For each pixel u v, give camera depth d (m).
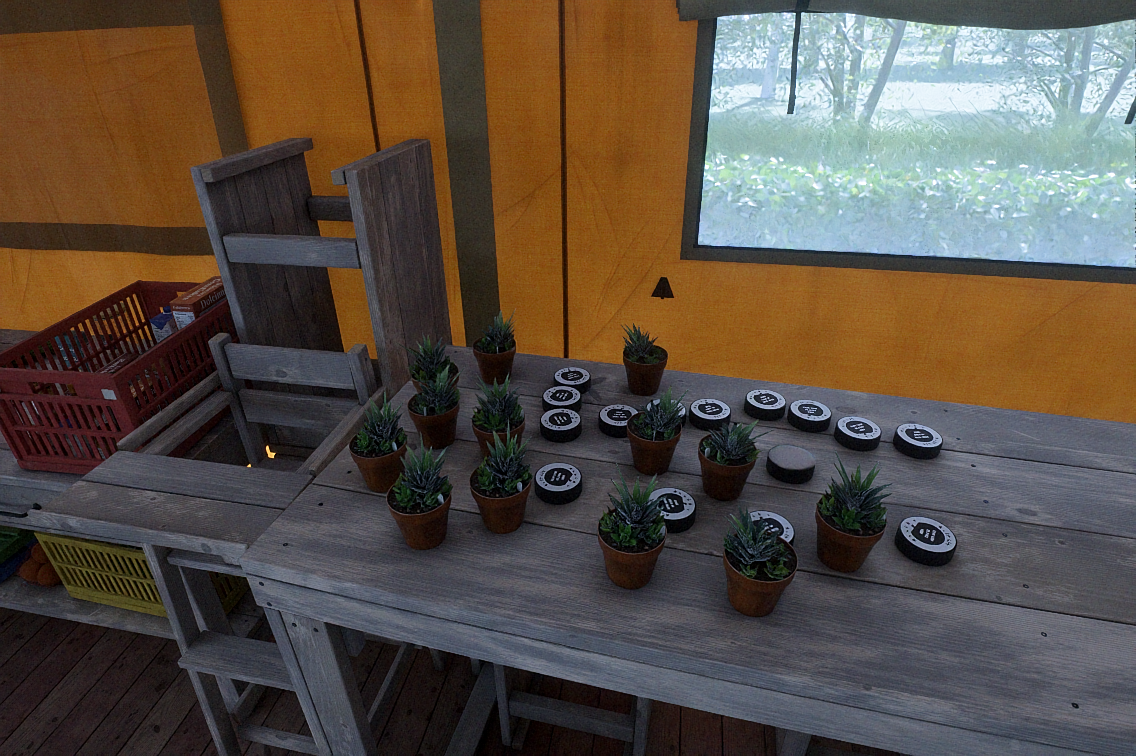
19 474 1.413
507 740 1.708
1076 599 0.795
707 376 1.317
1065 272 1.504
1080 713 0.661
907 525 0.885
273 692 1.866
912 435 1.078
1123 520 0.922
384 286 1.404
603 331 1.797
